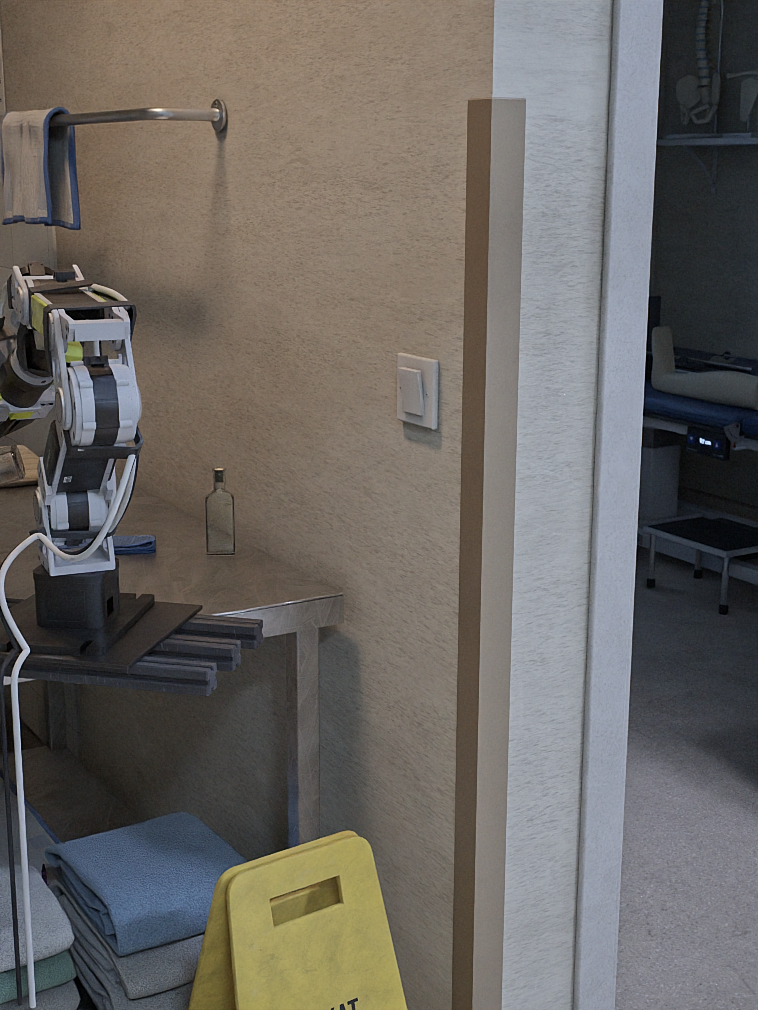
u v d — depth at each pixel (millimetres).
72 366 1469
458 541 1731
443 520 1755
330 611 1954
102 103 2576
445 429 1727
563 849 1859
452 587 1755
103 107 2574
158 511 2414
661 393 5162
